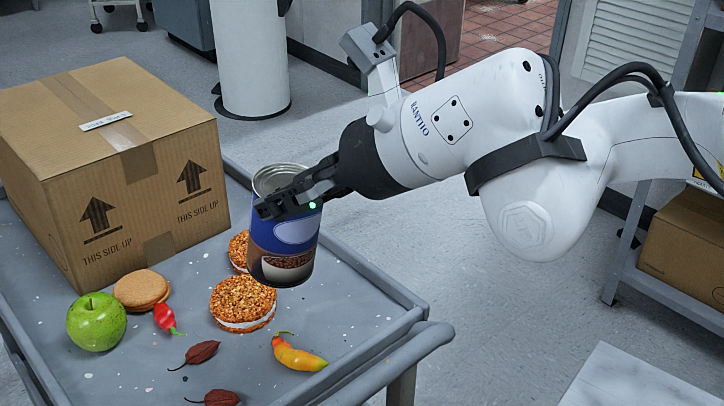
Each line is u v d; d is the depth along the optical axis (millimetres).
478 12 4451
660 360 1946
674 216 1933
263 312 890
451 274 2259
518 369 1917
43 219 926
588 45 2133
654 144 492
